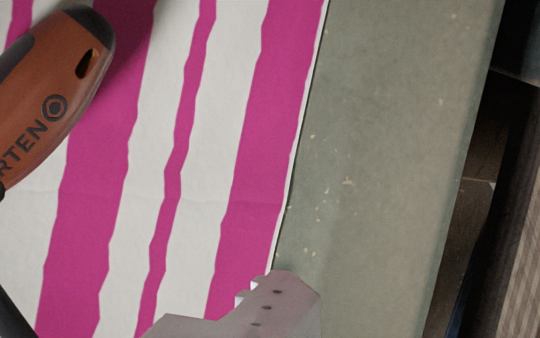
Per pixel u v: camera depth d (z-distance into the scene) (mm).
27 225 394
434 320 1323
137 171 408
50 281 404
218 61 413
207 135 418
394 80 453
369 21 440
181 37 403
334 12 432
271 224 441
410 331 490
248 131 426
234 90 419
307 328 277
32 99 355
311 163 444
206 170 421
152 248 419
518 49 532
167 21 399
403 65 453
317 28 428
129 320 423
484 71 473
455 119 472
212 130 419
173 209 419
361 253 467
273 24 419
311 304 280
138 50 397
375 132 455
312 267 457
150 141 408
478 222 1317
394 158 462
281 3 419
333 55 436
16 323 131
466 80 469
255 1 413
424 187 473
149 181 411
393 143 460
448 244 1304
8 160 357
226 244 434
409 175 468
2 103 355
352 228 461
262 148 430
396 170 464
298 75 430
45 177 392
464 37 463
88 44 361
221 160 423
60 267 404
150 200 413
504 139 1025
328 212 454
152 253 420
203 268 432
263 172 433
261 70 422
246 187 431
